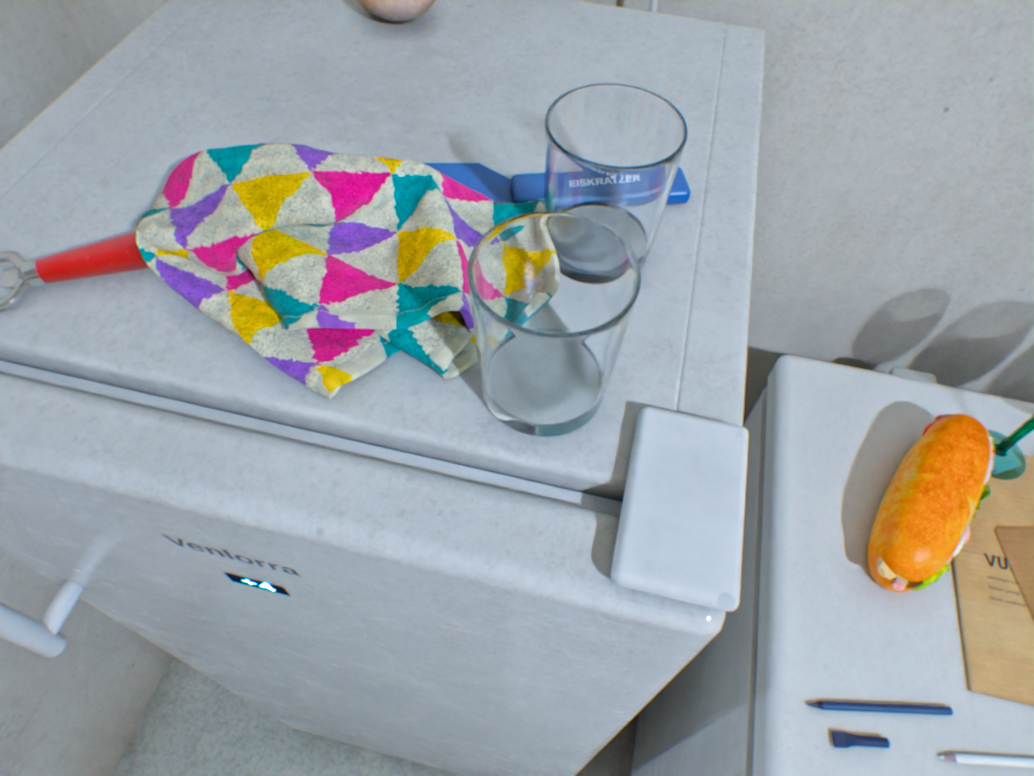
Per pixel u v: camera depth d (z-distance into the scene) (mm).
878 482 775
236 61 560
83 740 1212
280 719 1236
